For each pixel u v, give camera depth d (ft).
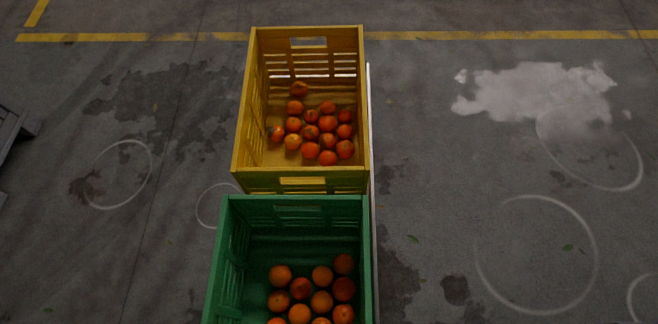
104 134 6.769
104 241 5.804
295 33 3.475
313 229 3.333
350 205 2.705
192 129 6.784
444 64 7.415
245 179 2.847
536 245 5.640
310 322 2.964
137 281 5.500
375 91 7.122
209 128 6.787
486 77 7.234
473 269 5.488
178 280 5.496
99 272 5.575
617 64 7.326
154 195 6.165
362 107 2.976
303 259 3.206
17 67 7.604
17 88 7.335
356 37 3.525
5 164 6.507
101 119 6.932
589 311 5.182
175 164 6.440
